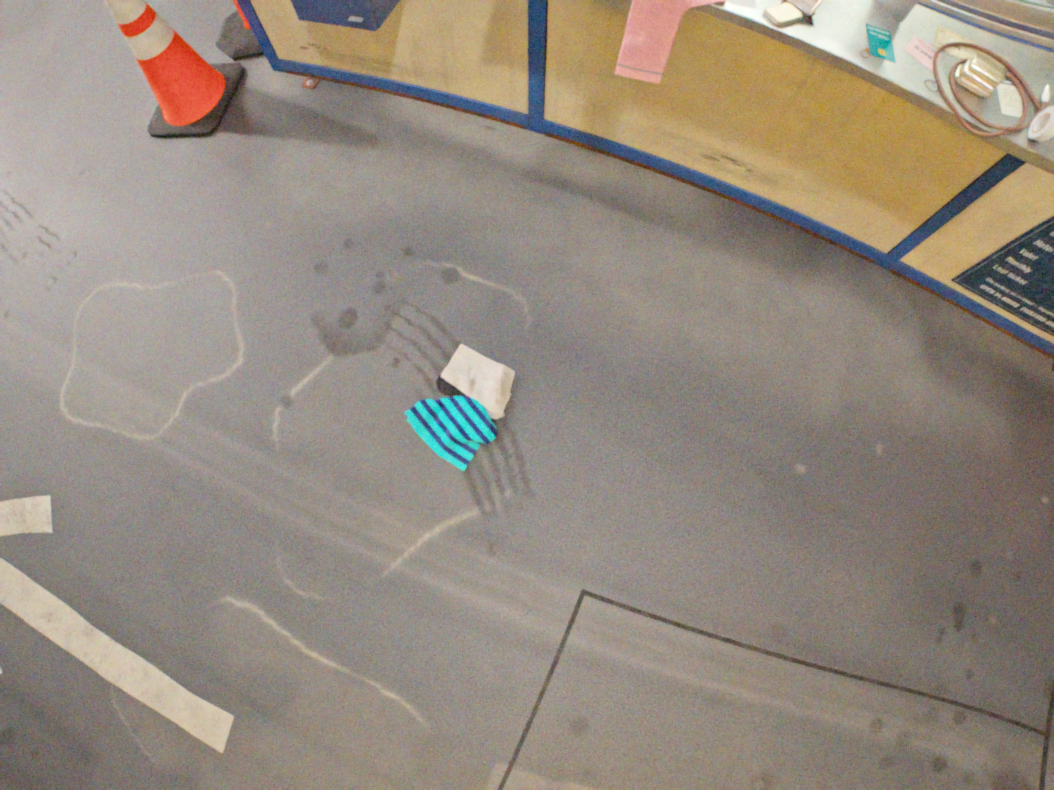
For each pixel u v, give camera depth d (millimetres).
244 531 1625
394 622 1570
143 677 1525
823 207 1642
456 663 1544
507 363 1717
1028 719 1442
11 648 1537
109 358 1746
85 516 1634
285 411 1698
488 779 1469
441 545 1613
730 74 1311
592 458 1657
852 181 1470
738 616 1555
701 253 1781
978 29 866
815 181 1549
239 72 1952
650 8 922
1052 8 829
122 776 1452
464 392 1686
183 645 1551
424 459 1664
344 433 1682
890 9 863
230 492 1650
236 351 1740
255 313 1764
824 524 1602
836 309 1739
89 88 2016
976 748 1429
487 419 1652
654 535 1609
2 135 1984
